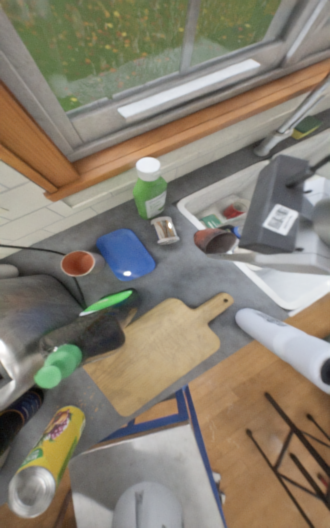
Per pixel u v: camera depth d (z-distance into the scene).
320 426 1.017
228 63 0.278
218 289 0.395
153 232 0.437
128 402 0.318
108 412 0.328
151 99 0.261
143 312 0.381
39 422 0.324
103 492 0.419
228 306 0.368
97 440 0.316
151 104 0.258
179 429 0.454
